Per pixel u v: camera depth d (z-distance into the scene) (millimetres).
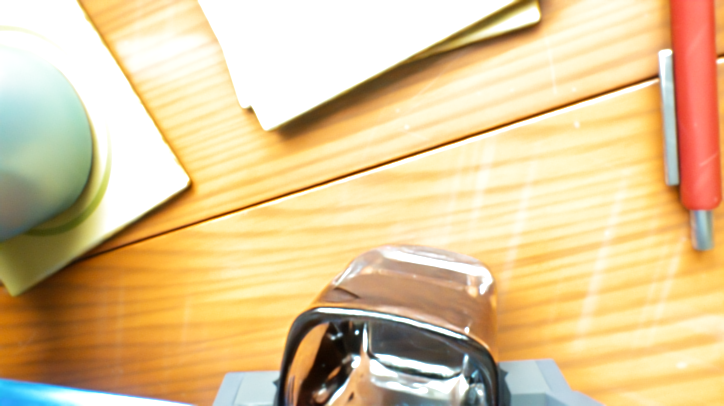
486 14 161
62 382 243
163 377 230
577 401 136
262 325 213
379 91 183
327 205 196
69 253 221
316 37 174
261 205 202
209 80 196
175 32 195
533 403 142
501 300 189
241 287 212
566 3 164
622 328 181
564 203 177
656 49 161
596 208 175
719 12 156
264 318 212
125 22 198
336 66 174
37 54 198
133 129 202
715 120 153
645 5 160
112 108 202
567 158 174
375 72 172
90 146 203
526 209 180
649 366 182
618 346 183
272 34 177
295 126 192
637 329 180
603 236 176
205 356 223
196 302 218
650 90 164
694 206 159
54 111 186
